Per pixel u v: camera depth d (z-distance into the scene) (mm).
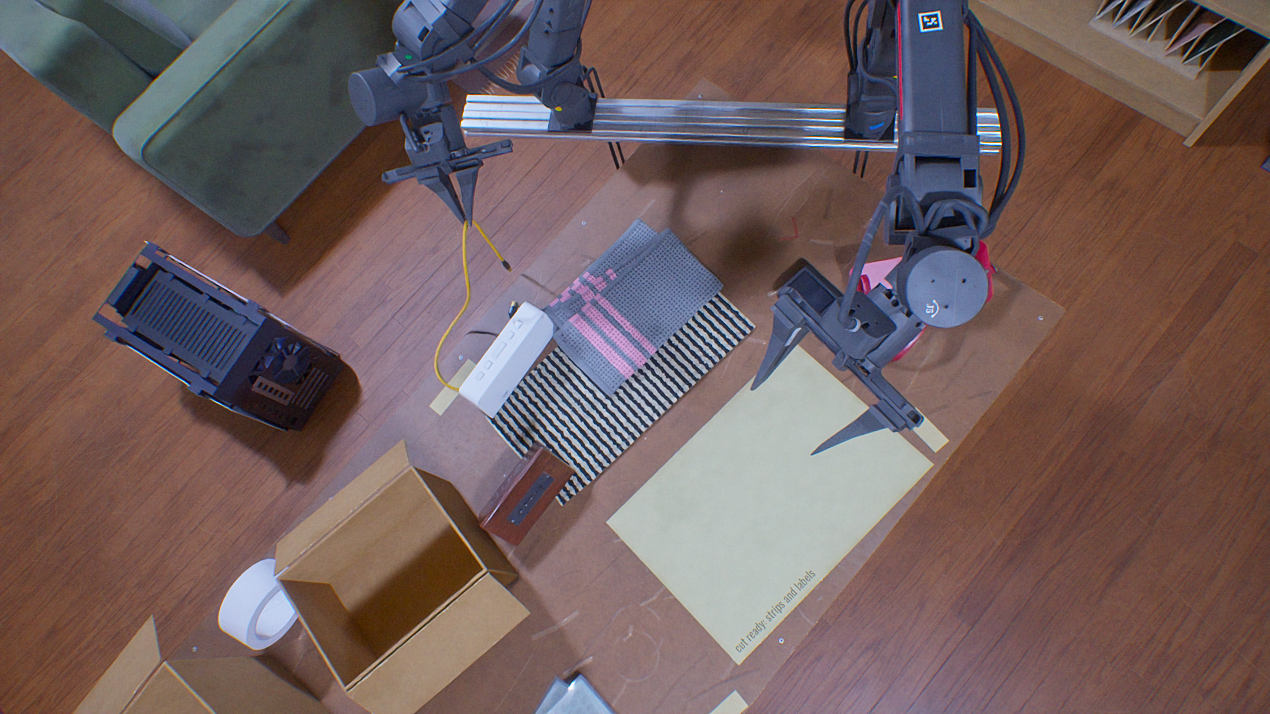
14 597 2158
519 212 2260
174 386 2270
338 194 2373
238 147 1953
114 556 2148
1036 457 1861
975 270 628
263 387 1939
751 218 1203
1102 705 1697
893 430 699
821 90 2225
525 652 1072
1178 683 1687
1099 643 1732
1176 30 1993
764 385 1124
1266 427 1804
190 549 2120
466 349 1213
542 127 1270
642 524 1095
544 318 1145
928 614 1800
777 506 1074
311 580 1088
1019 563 1802
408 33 942
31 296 2439
